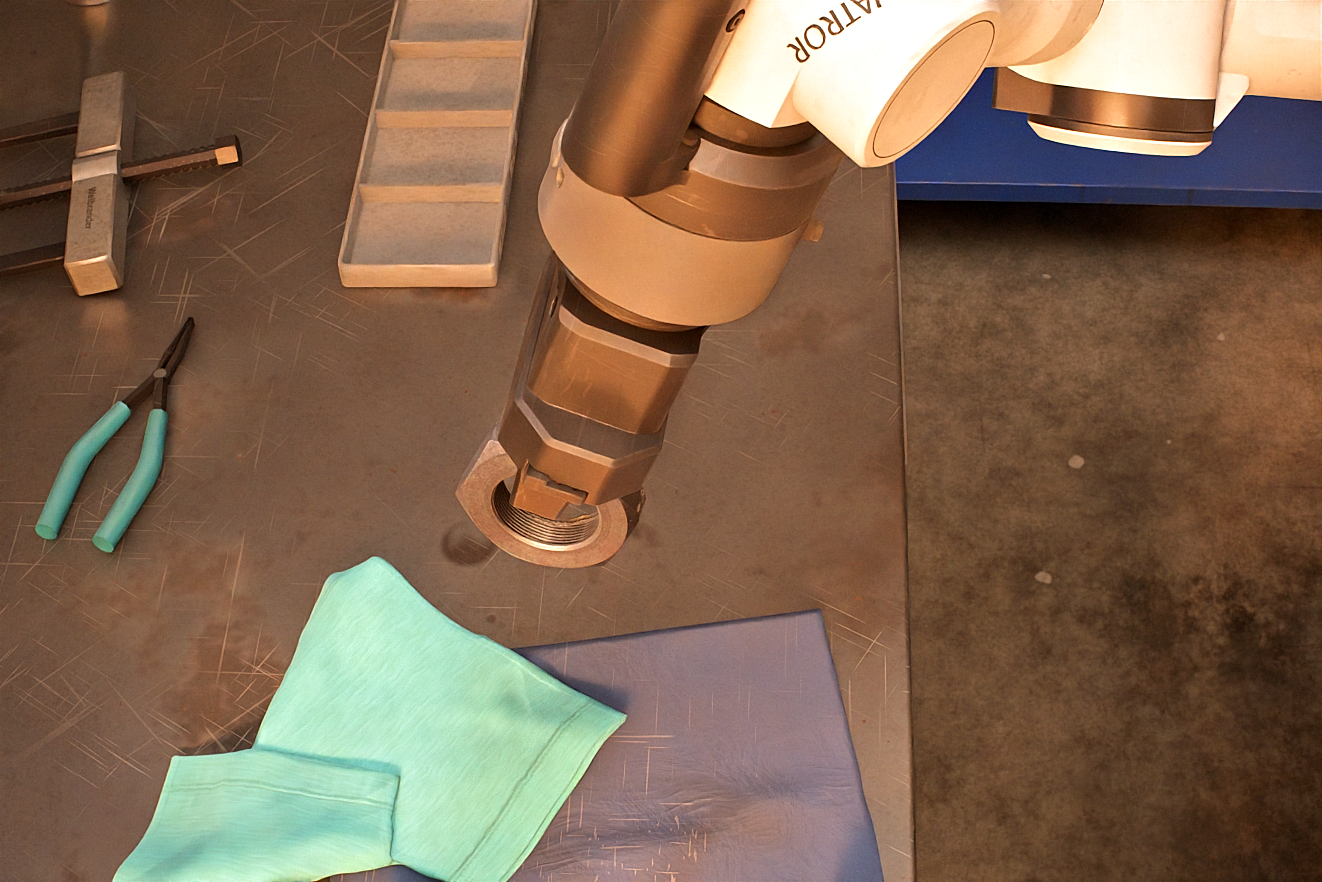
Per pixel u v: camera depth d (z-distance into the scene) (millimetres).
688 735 1104
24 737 1115
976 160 2380
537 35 1481
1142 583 2239
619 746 1102
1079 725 2128
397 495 1216
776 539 1187
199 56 1483
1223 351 2450
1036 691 2156
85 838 1073
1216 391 2411
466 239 1345
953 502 2319
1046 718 2135
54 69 1483
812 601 1158
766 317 1296
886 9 603
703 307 700
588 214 686
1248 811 2052
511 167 1374
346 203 1376
